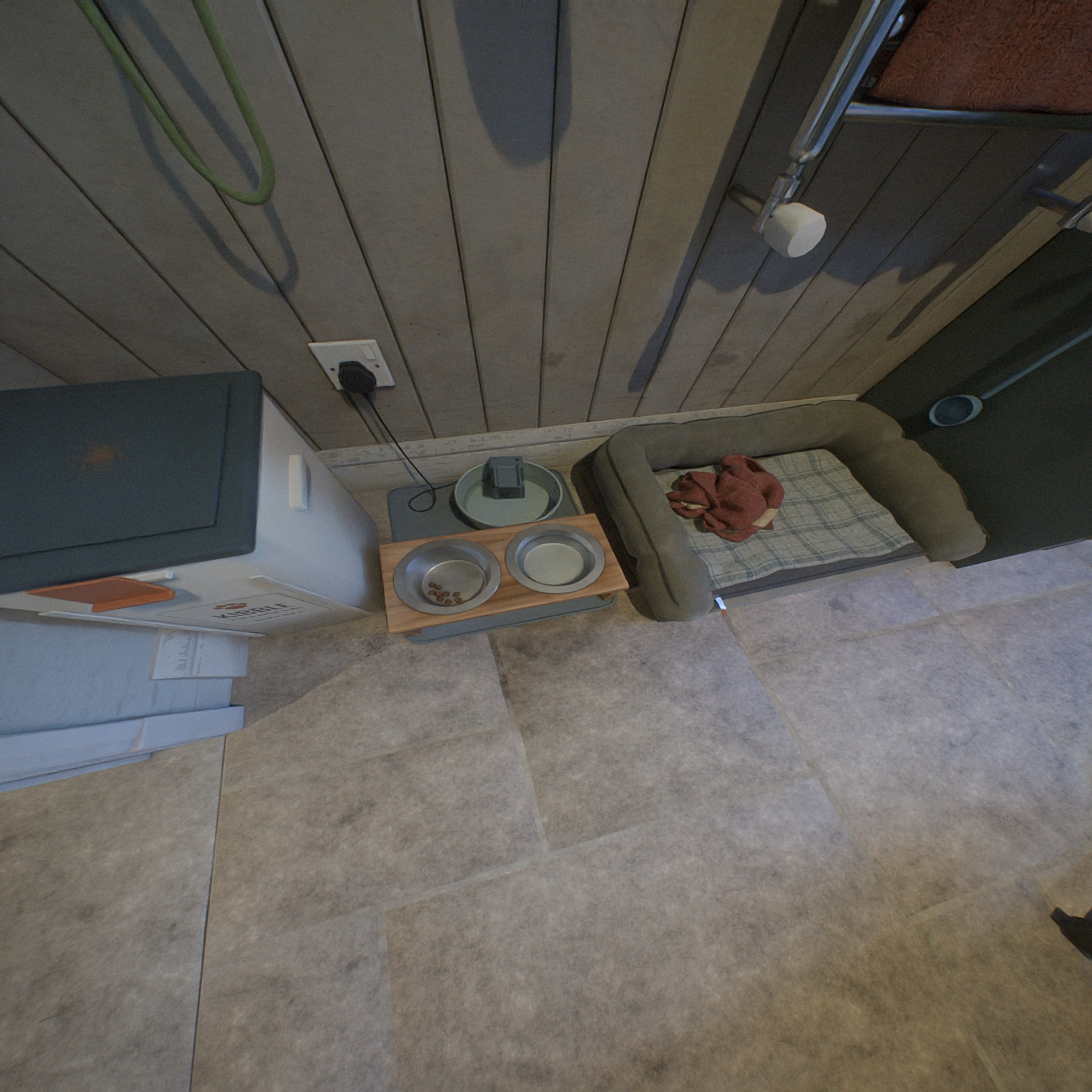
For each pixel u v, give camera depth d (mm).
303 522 431
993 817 576
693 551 705
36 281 373
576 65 311
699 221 449
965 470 757
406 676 628
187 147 278
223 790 533
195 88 282
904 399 825
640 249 466
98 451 339
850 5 311
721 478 716
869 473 815
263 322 454
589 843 528
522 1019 438
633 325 573
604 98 333
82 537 294
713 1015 450
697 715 626
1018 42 286
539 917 485
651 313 559
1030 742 638
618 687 641
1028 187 495
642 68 321
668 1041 437
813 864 532
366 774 553
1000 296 648
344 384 534
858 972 477
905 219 501
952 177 462
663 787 569
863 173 436
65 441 343
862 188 452
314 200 358
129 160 310
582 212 414
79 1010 420
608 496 706
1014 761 621
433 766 564
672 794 565
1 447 335
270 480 384
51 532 295
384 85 300
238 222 363
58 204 325
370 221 382
